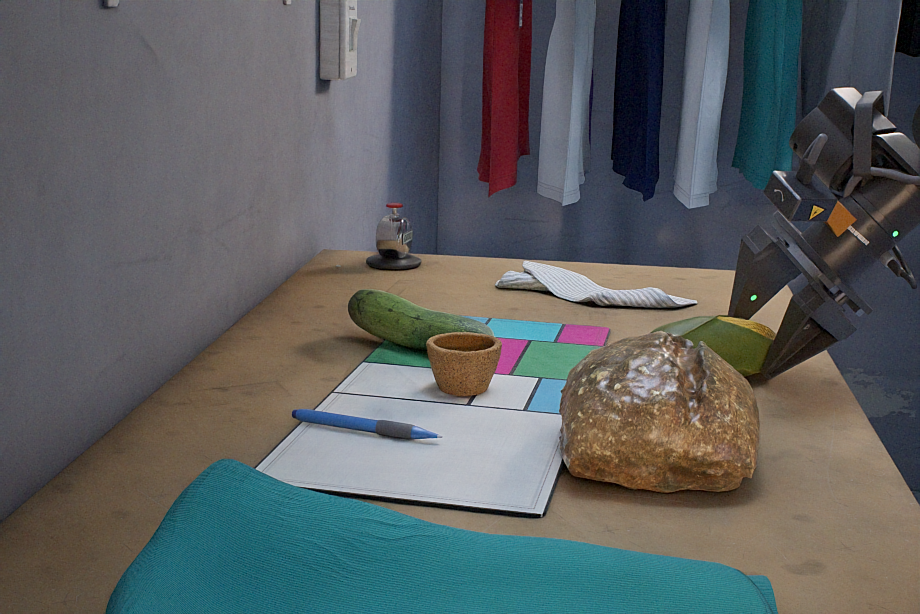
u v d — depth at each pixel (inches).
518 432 36.52
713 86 82.31
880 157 40.49
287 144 55.77
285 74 54.69
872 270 104.13
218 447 34.97
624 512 31.27
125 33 36.39
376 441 35.46
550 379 41.71
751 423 32.39
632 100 86.85
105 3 34.60
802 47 96.98
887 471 34.46
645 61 83.29
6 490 30.52
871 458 35.44
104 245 35.82
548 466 33.91
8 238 29.91
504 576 24.58
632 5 87.09
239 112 48.22
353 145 70.29
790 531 30.35
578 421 32.49
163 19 39.41
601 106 103.55
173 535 23.38
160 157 39.93
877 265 103.97
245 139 49.24
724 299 54.24
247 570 23.73
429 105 98.94
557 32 84.18
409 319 44.05
